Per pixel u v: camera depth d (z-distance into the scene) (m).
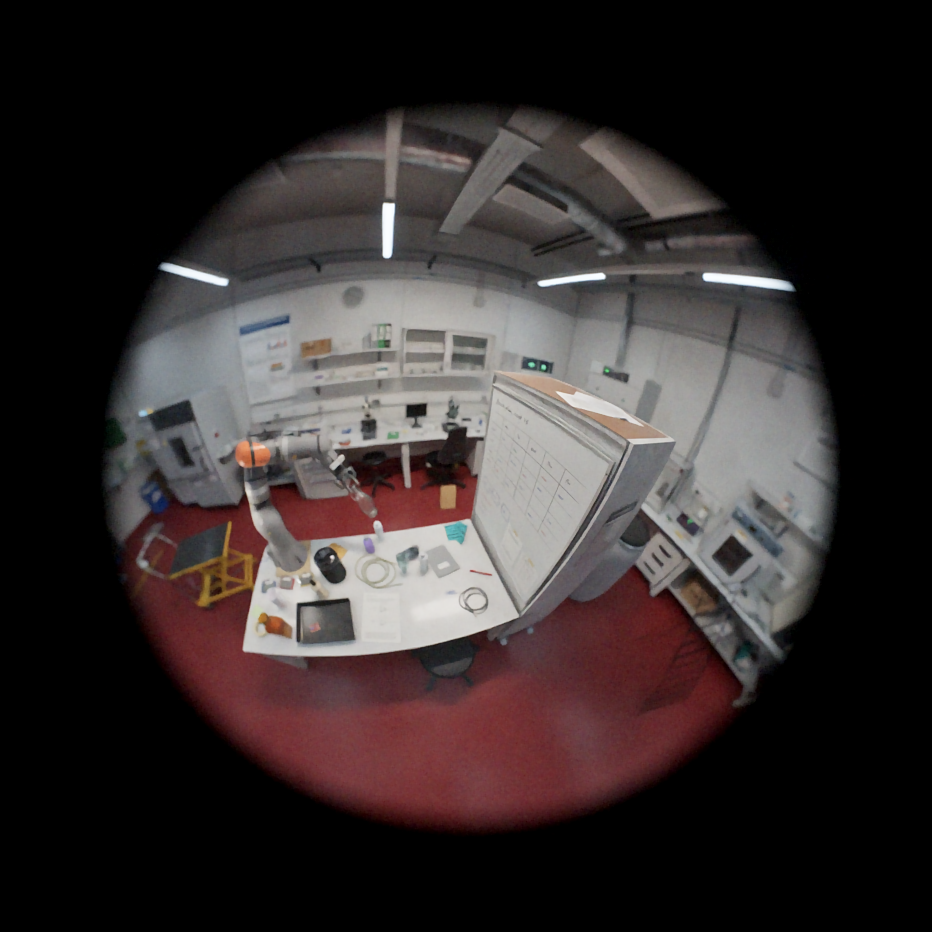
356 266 1.646
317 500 2.474
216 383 1.521
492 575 1.211
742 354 0.841
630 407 2.042
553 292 2.614
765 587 0.621
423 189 0.940
